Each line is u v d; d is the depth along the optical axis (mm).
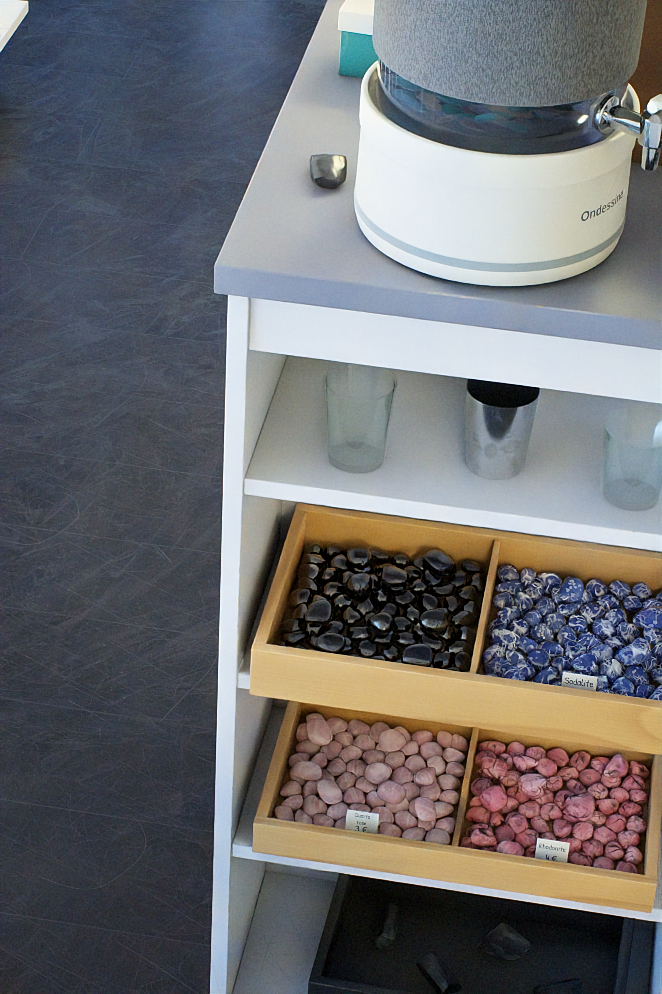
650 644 2242
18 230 4003
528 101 1807
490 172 1836
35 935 2658
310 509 2313
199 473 3431
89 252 3953
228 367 1984
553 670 2168
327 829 2280
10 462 3430
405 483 2060
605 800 2364
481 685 2108
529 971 2517
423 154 1849
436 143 1841
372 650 2186
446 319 1907
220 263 1917
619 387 1938
